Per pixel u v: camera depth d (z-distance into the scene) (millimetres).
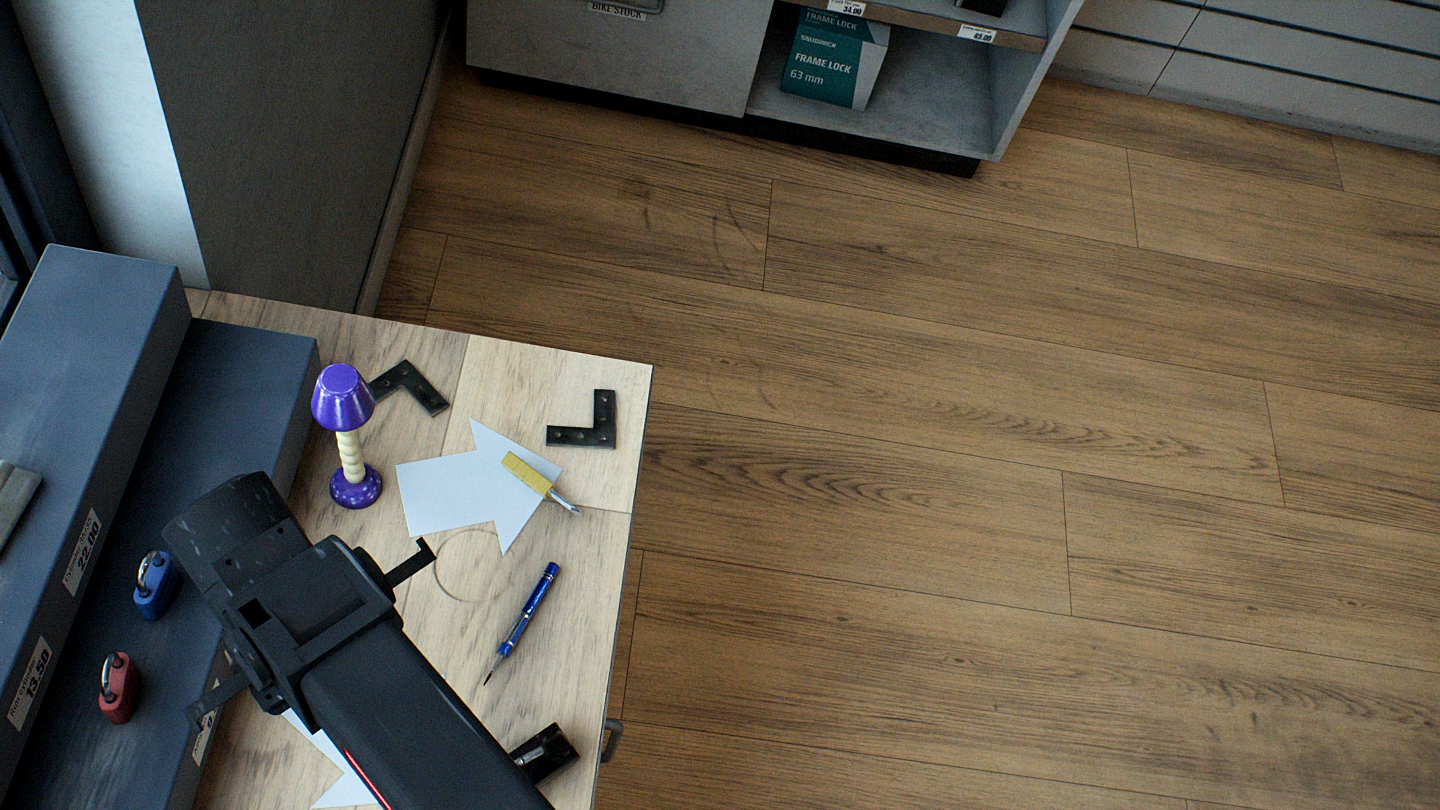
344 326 1151
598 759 987
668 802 1618
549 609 1045
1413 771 1835
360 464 1032
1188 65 2441
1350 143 2551
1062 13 1951
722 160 2216
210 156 1085
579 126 2197
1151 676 1838
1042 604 1868
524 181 2111
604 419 1150
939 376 2054
